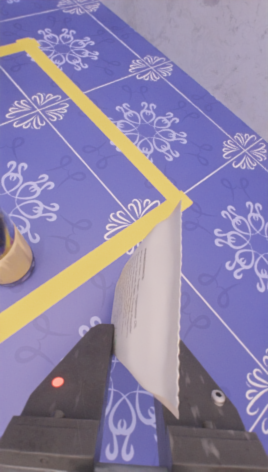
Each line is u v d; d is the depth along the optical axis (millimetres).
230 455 78
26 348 229
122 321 122
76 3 500
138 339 99
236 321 271
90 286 263
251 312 278
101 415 97
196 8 377
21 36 425
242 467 75
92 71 414
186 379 116
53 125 349
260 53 344
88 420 88
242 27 344
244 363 254
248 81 378
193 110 412
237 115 424
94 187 316
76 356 129
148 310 99
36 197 297
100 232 291
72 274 265
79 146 340
